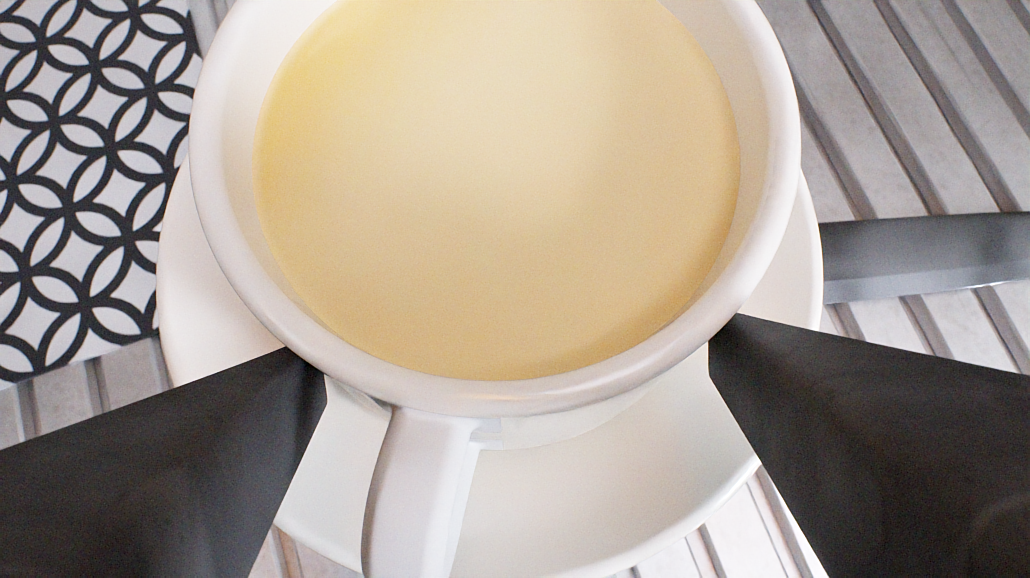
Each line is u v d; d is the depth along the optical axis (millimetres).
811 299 156
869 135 374
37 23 413
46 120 394
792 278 160
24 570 53
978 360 338
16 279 366
